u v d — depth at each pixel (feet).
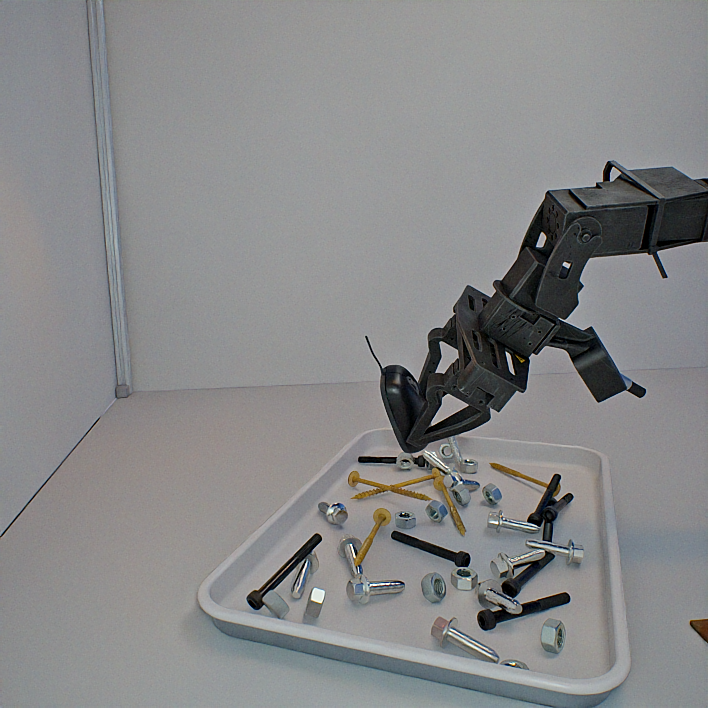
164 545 1.832
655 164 3.691
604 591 1.551
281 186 3.426
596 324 3.838
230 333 3.545
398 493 2.077
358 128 3.422
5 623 1.470
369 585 1.506
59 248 2.549
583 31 3.483
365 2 3.300
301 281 3.542
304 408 3.188
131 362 3.501
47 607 1.533
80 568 1.709
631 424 2.882
